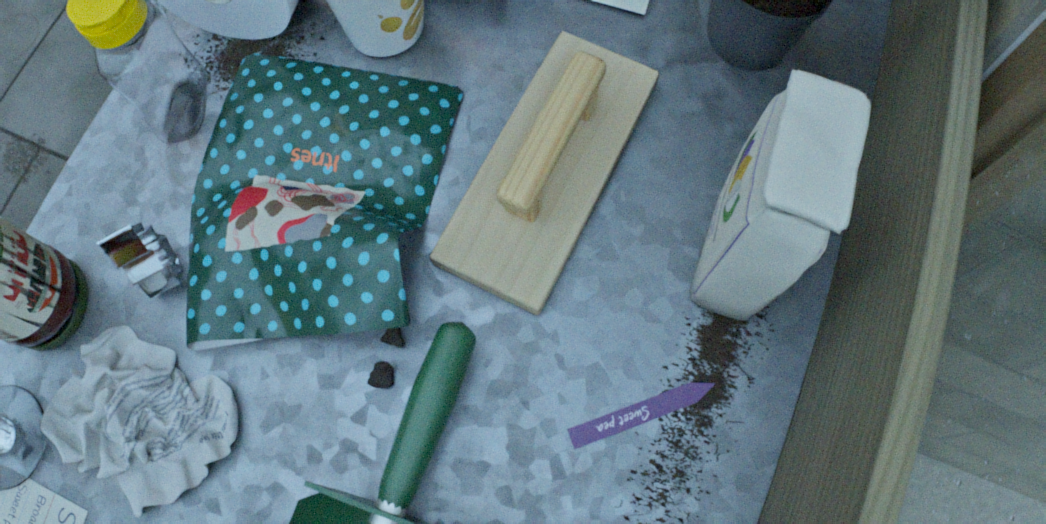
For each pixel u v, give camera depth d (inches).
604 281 18.07
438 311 17.84
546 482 16.56
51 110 59.86
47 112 59.80
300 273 16.46
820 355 16.68
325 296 16.11
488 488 16.51
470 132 19.39
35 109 59.95
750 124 19.49
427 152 18.81
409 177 18.82
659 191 18.84
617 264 18.21
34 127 59.32
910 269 12.94
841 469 12.66
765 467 16.61
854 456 12.31
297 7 20.83
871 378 12.96
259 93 19.21
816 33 20.54
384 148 18.79
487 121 19.50
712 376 17.26
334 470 16.63
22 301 15.17
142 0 15.39
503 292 17.35
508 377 17.33
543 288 17.36
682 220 18.58
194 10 19.34
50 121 59.48
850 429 13.02
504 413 17.06
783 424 16.93
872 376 12.95
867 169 18.18
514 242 17.73
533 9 20.70
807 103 12.66
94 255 18.34
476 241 17.74
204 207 18.52
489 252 17.65
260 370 17.37
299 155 18.86
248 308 17.11
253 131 18.93
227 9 19.03
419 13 19.17
